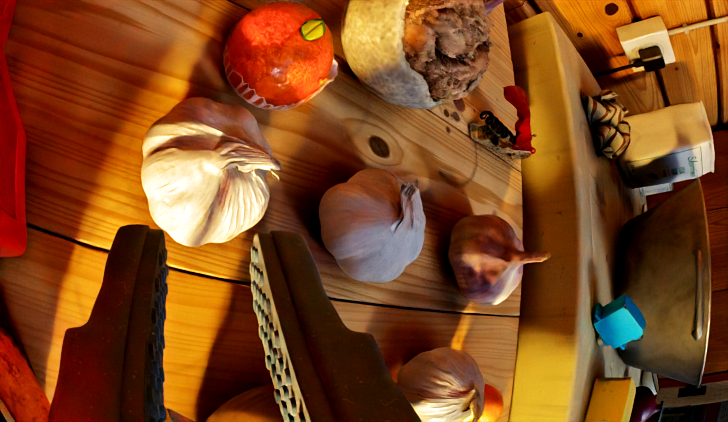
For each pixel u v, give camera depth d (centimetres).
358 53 17.5
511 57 40.2
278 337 5.8
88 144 11.5
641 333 26.9
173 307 13.0
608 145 39.1
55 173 10.4
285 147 17.8
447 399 17.0
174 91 14.3
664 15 38.8
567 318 28.5
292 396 5.1
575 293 28.7
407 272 21.9
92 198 11.4
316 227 18.2
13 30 8.7
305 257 7.7
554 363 28.0
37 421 5.1
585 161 34.1
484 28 17.1
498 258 21.6
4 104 5.5
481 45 18.6
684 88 52.6
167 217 11.0
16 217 7.5
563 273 30.1
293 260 7.4
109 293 5.1
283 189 17.4
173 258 13.4
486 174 29.5
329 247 16.3
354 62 18.3
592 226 32.8
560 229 31.4
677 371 29.3
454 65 17.3
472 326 25.4
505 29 38.7
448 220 25.2
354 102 21.2
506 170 32.0
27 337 8.4
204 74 15.3
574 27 47.8
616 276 37.8
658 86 55.6
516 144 30.0
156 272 6.2
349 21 17.3
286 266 7.2
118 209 12.1
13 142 7.0
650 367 33.3
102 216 11.6
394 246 15.8
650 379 51.3
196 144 10.8
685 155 39.3
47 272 9.7
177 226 11.2
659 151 41.5
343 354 5.4
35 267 9.3
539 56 37.3
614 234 39.7
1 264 8.2
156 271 6.2
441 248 24.3
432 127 25.6
